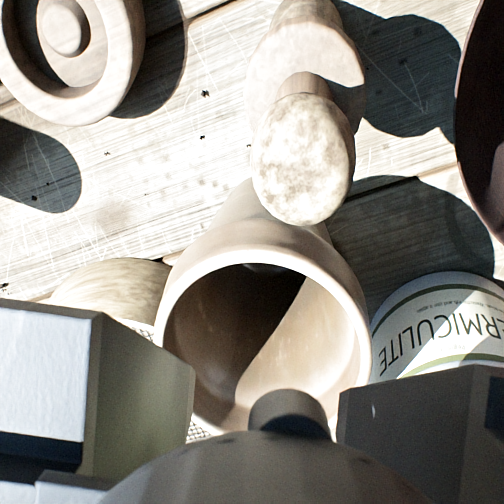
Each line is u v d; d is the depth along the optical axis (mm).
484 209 287
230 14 300
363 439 130
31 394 83
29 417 83
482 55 271
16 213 381
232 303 354
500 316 336
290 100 203
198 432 475
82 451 83
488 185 292
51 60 309
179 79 321
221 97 324
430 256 362
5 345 82
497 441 76
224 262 253
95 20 296
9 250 398
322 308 334
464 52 245
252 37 305
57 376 82
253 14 299
